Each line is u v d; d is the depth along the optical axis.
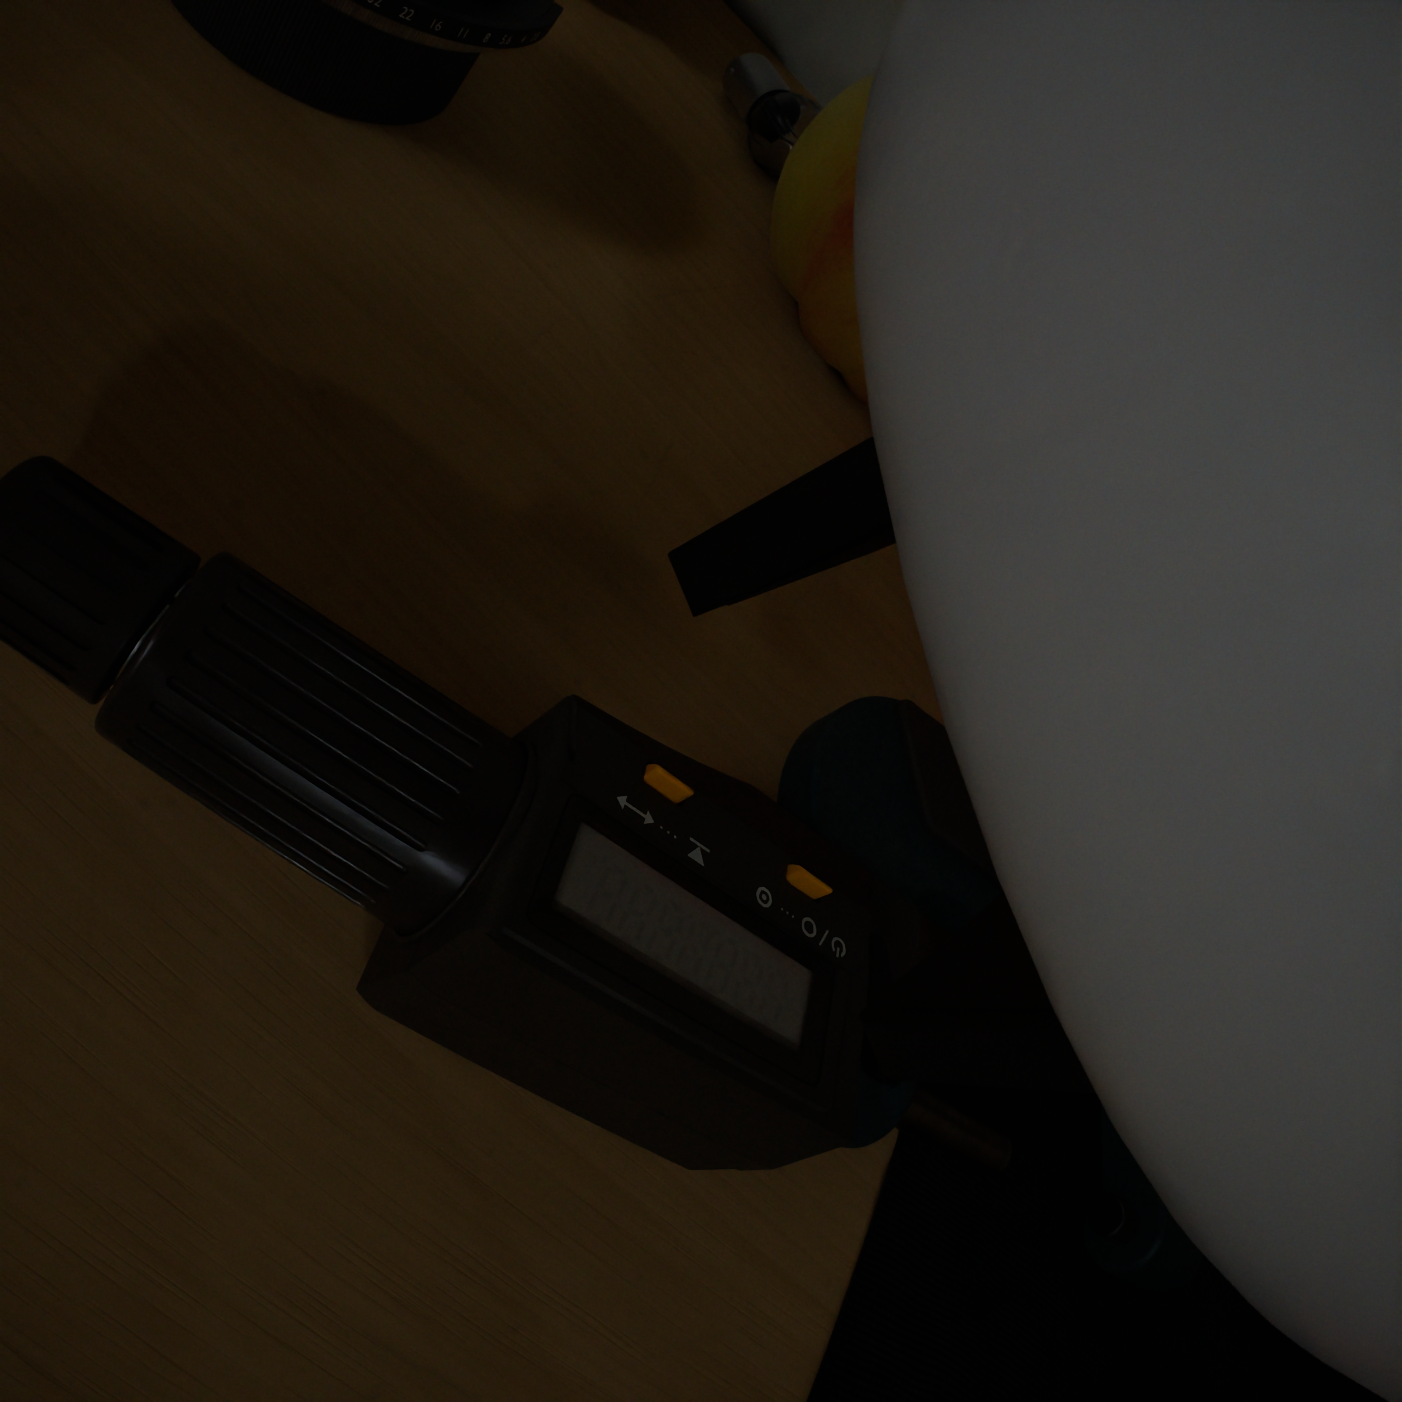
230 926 0.100
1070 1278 0.154
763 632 0.178
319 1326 0.088
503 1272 0.101
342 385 0.141
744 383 0.211
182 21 0.152
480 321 0.166
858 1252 0.131
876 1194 0.138
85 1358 0.075
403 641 0.129
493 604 0.142
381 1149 0.099
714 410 0.199
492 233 0.179
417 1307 0.094
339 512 0.131
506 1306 0.100
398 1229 0.097
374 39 0.155
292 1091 0.096
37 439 0.108
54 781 0.094
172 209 0.134
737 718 0.164
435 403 0.151
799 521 0.052
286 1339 0.085
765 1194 0.127
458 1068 0.109
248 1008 0.097
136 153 0.134
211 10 0.149
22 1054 0.082
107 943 0.091
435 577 0.137
